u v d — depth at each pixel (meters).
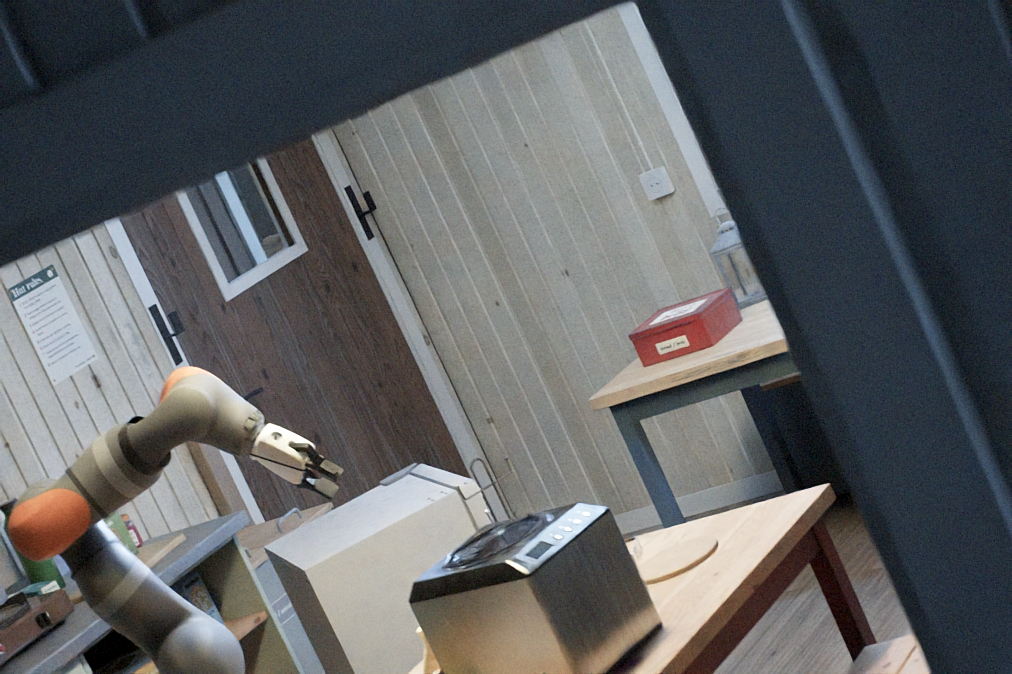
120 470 4.848
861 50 1.099
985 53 1.072
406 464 8.219
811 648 6.492
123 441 4.836
